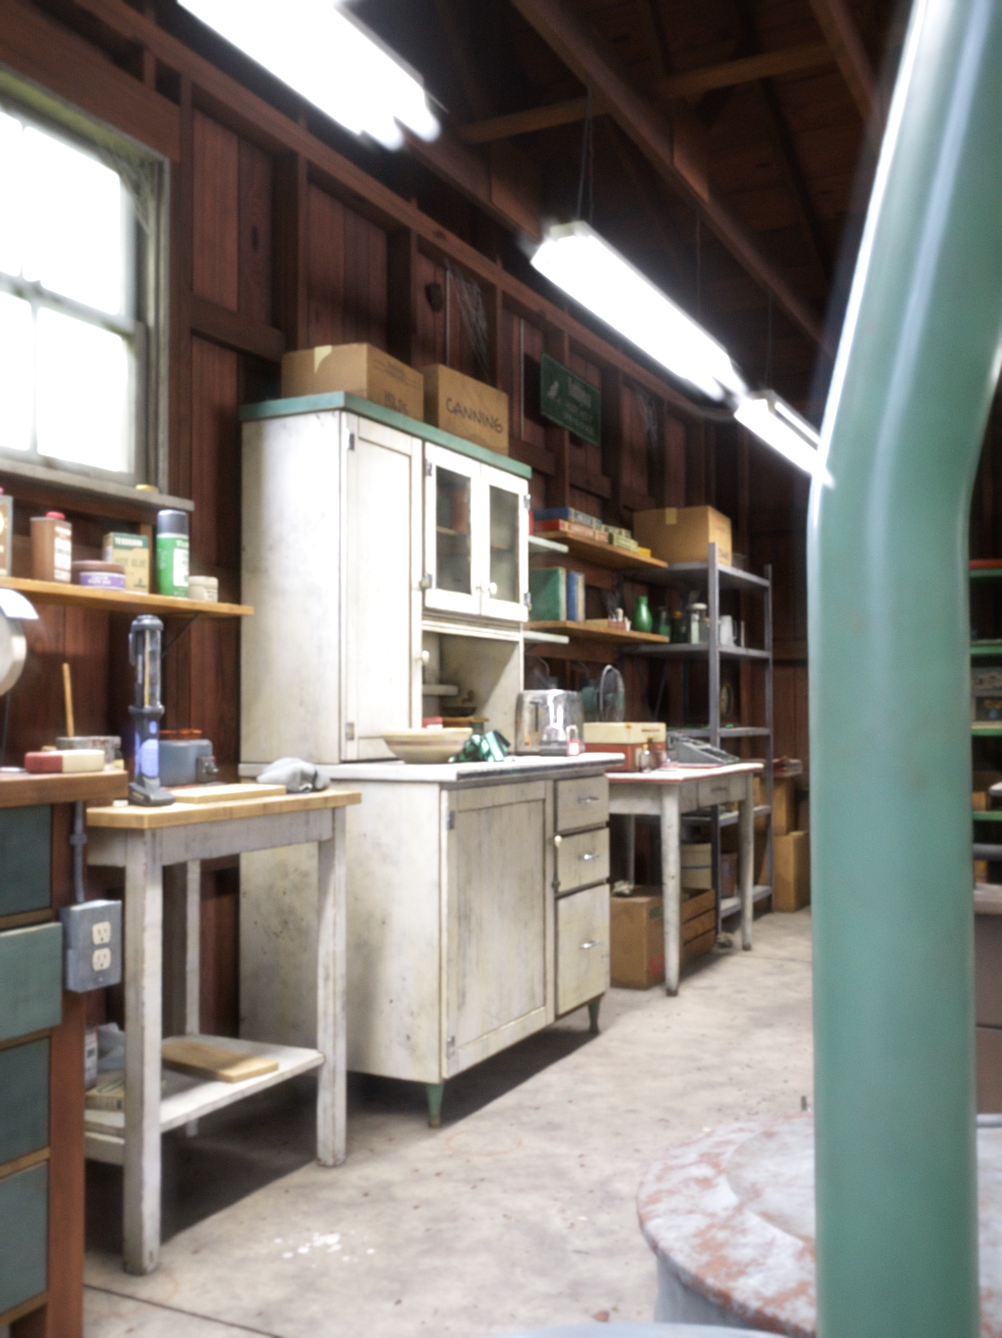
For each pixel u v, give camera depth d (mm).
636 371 5881
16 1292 1807
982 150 189
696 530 5481
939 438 193
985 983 1474
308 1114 3062
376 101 2414
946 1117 191
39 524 2445
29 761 1864
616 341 5688
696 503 6771
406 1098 3188
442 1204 2496
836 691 198
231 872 3324
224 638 3315
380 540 3246
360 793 2769
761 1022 3964
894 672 193
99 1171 2682
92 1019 2875
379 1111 3084
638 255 5968
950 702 194
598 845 3772
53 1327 1867
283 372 3312
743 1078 3355
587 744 4487
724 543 5723
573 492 5414
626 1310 2050
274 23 2141
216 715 3281
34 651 2739
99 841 2253
